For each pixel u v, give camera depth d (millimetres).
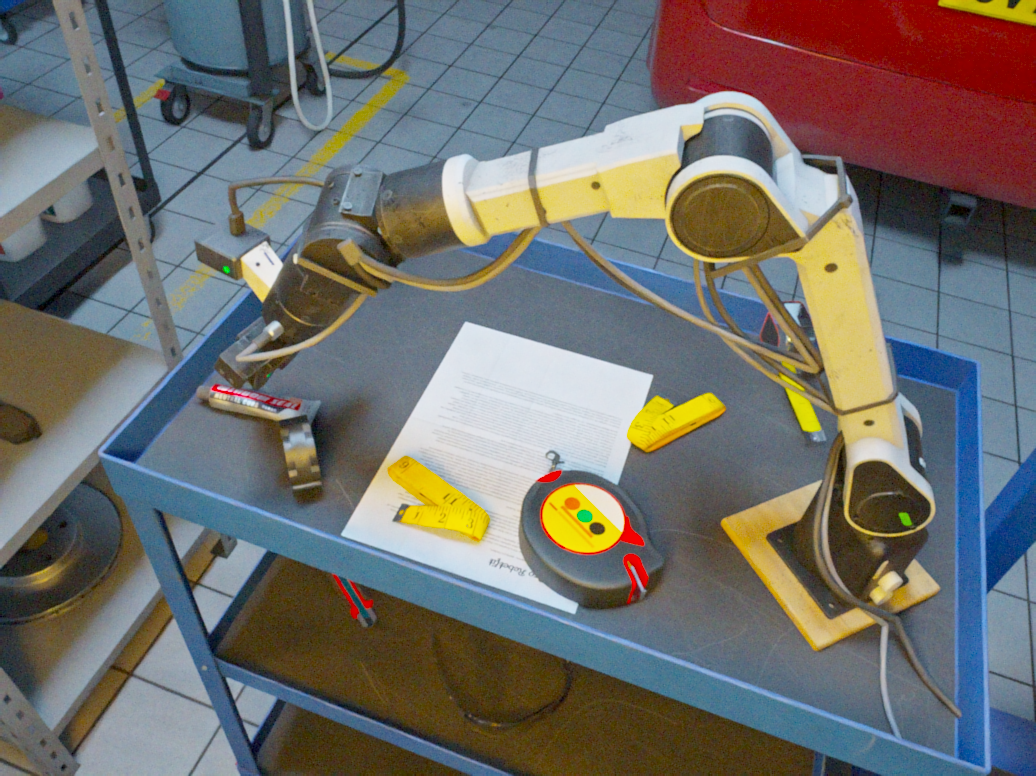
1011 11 1922
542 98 3045
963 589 741
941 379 923
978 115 2093
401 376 876
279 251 2349
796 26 2108
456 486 787
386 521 755
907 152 2229
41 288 1935
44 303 2140
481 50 3259
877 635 716
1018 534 1060
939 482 836
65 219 2122
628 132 518
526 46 3316
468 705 1015
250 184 652
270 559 1114
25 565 1440
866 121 2204
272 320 669
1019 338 2346
